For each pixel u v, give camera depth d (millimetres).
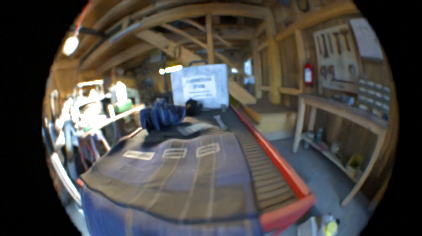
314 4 481
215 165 151
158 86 5021
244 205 86
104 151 1136
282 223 85
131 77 4003
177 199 100
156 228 61
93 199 52
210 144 208
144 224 60
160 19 1517
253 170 172
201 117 505
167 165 166
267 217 78
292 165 1183
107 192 74
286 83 2081
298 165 1152
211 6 1535
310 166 1067
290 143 1687
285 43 1705
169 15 1513
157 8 1427
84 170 778
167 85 4738
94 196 57
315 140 1125
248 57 3987
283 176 148
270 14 1631
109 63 2456
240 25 2639
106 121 852
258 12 1623
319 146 949
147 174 139
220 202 94
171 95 4791
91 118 881
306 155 1294
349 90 622
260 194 124
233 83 2403
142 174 138
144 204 79
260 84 3356
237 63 4976
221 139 221
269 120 1721
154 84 5066
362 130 477
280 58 2058
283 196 112
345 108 512
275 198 112
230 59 5007
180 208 88
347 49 415
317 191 691
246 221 73
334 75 815
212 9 1571
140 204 77
